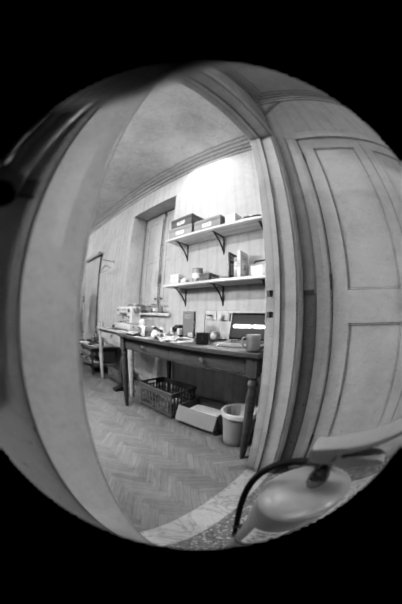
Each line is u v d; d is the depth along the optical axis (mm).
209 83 533
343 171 792
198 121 1586
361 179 716
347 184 792
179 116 1489
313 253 954
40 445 136
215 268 2151
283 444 882
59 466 134
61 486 126
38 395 147
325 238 909
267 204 1023
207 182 2306
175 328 1983
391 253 654
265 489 237
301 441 855
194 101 1233
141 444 1200
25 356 142
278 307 957
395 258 635
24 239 152
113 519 147
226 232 1979
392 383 588
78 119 155
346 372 802
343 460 165
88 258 4217
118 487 656
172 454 1120
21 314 143
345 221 835
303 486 198
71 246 190
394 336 634
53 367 168
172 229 2270
